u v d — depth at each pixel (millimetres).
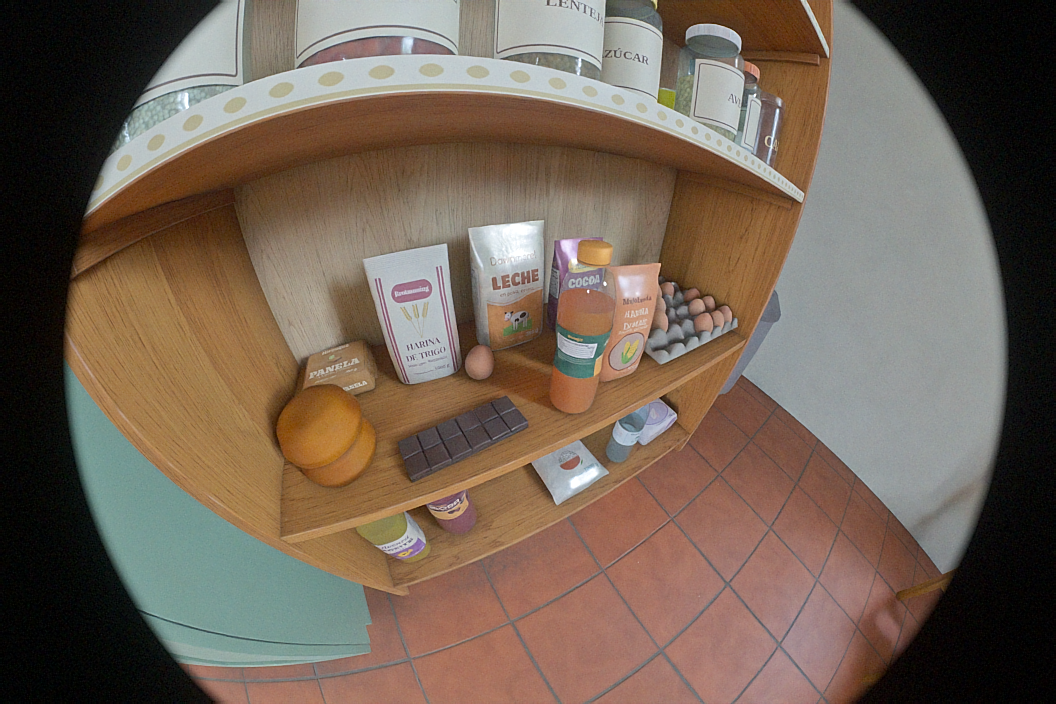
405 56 70
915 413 416
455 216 404
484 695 307
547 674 353
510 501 597
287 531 195
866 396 606
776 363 964
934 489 301
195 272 148
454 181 369
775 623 355
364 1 59
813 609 344
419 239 397
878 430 559
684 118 147
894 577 278
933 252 285
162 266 101
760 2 119
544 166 419
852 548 433
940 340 315
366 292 399
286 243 289
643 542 597
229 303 211
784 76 237
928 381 367
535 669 361
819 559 451
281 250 289
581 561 565
